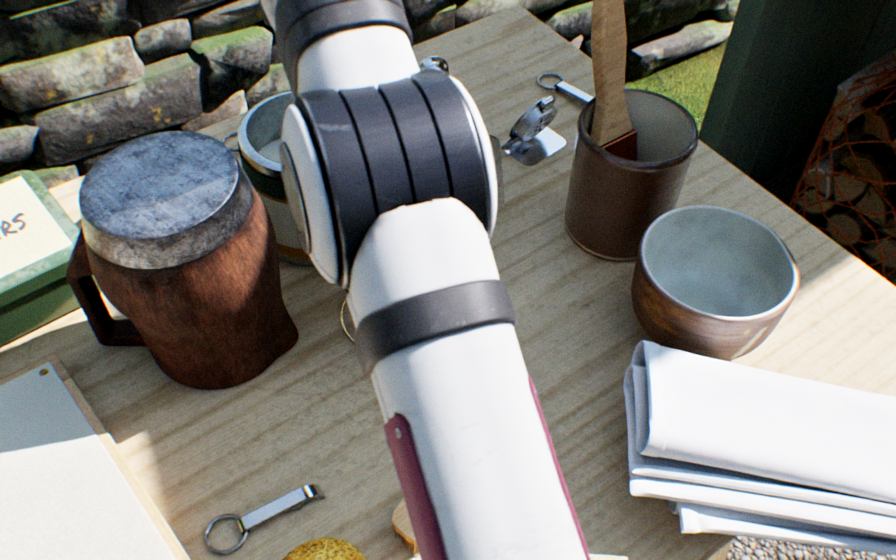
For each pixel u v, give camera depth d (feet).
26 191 2.548
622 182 2.501
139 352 2.461
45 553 2.022
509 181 2.956
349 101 1.025
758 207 2.930
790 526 2.131
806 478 2.116
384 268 0.993
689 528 2.066
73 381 2.324
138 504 2.106
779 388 2.274
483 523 0.937
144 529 2.068
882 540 2.140
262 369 2.416
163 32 4.895
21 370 2.337
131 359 2.445
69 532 2.055
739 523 2.091
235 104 5.284
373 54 1.072
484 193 1.038
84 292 2.298
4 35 4.432
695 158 3.069
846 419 2.279
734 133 5.357
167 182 2.060
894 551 2.125
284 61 1.163
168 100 5.036
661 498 2.093
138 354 2.457
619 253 2.715
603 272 2.721
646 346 2.249
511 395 0.982
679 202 2.929
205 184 2.051
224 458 2.268
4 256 2.392
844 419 2.278
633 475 2.113
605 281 2.699
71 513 2.085
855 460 2.177
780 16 4.904
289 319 2.459
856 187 5.152
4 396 2.276
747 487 2.112
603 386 2.457
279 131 2.703
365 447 2.305
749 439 2.124
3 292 2.331
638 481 2.097
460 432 0.956
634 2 6.951
